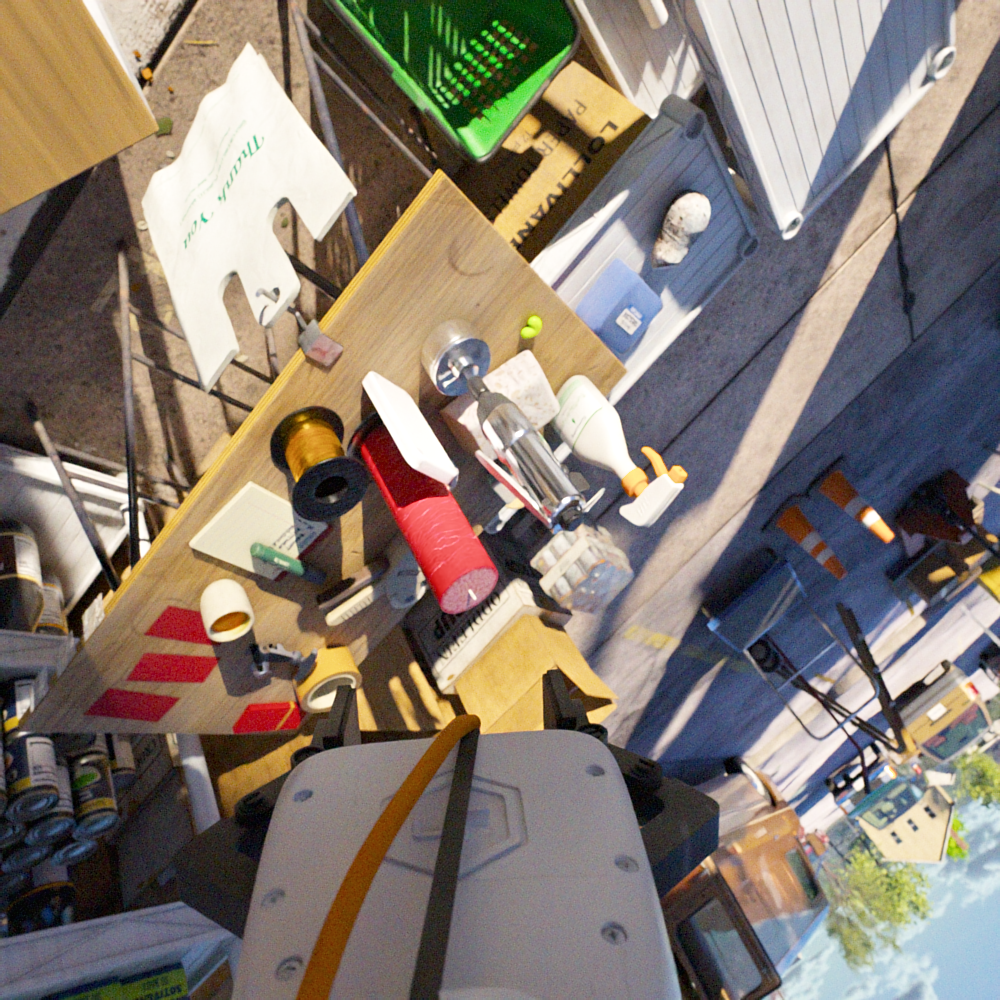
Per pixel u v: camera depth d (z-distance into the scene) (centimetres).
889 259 271.7
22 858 108.9
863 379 333.6
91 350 137.0
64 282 126.4
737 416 292.7
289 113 82.8
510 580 237.1
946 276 306.6
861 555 553.2
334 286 83.8
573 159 133.7
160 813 140.5
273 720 115.9
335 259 151.3
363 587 102.5
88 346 136.2
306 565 93.2
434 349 78.8
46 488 142.0
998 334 386.4
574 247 119.5
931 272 296.9
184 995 100.2
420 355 81.5
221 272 82.0
